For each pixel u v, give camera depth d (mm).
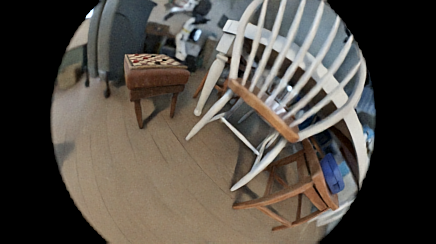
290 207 378
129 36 353
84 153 137
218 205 338
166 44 1274
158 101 702
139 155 357
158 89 380
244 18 187
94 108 311
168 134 535
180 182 365
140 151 374
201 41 2026
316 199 115
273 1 914
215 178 454
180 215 243
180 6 853
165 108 682
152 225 151
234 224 266
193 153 520
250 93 274
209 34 1970
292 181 629
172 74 372
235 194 413
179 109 747
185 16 1178
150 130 490
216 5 1222
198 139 612
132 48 477
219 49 451
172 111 599
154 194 267
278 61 186
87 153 154
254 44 214
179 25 1301
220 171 500
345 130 188
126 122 430
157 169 359
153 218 180
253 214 327
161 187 306
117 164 256
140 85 283
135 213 154
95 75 323
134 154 345
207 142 626
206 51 2143
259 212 341
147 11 300
